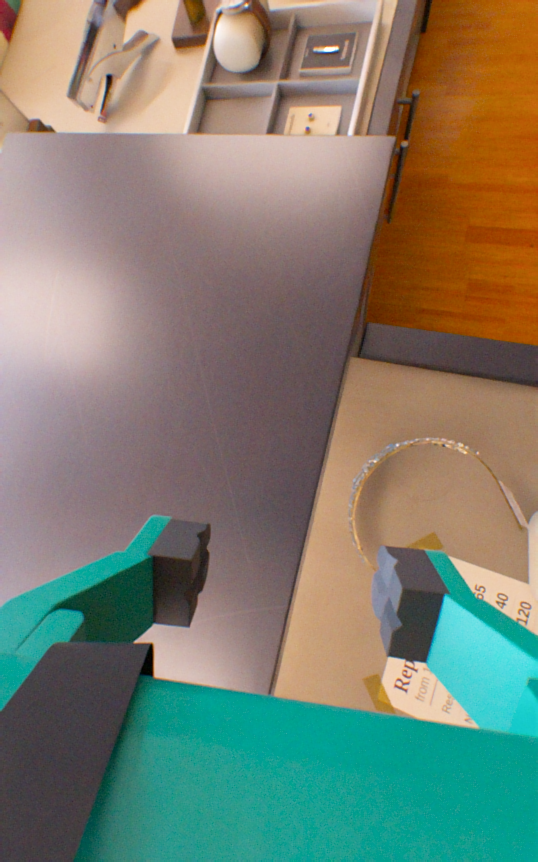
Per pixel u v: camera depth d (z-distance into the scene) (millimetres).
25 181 209
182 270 177
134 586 68
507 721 57
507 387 335
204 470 160
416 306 1208
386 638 74
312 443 150
